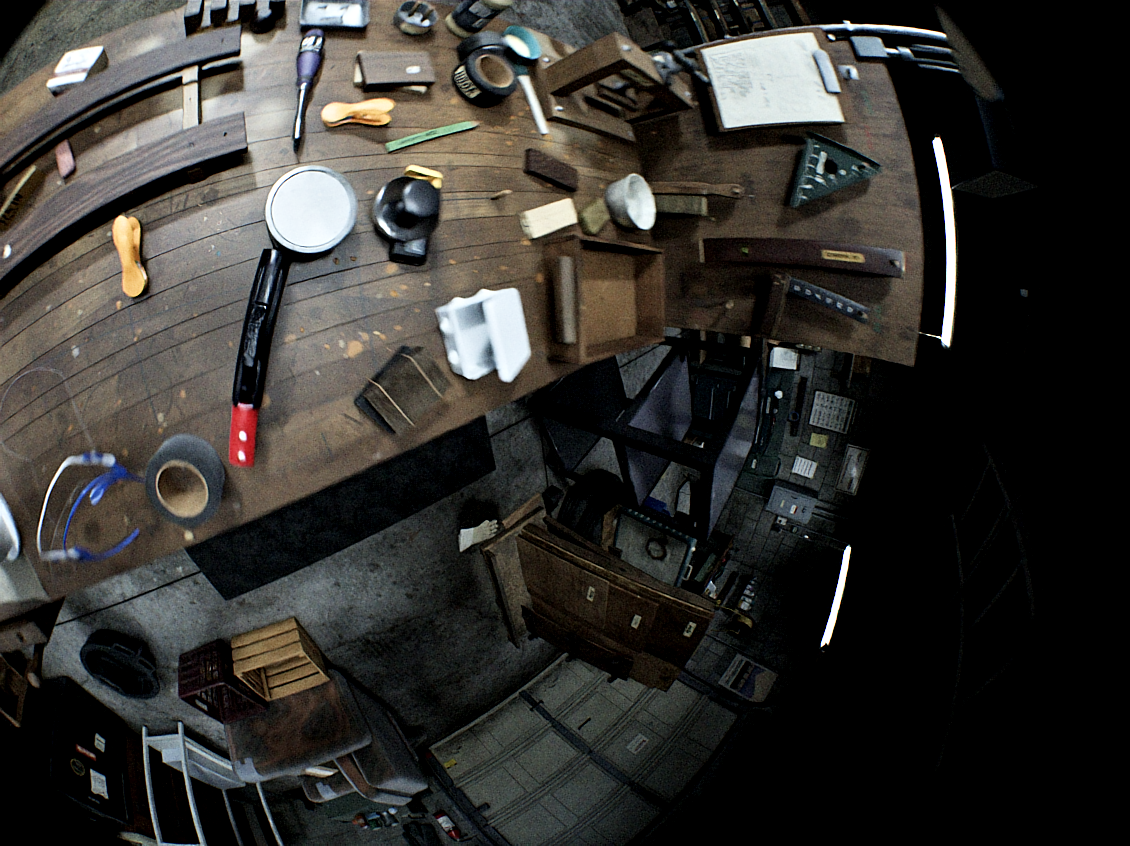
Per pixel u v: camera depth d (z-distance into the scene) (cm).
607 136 59.1
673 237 71.2
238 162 25.8
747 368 111.5
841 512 211.4
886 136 18.9
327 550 128.3
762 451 246.1
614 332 70.0
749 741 128.7
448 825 115.7
